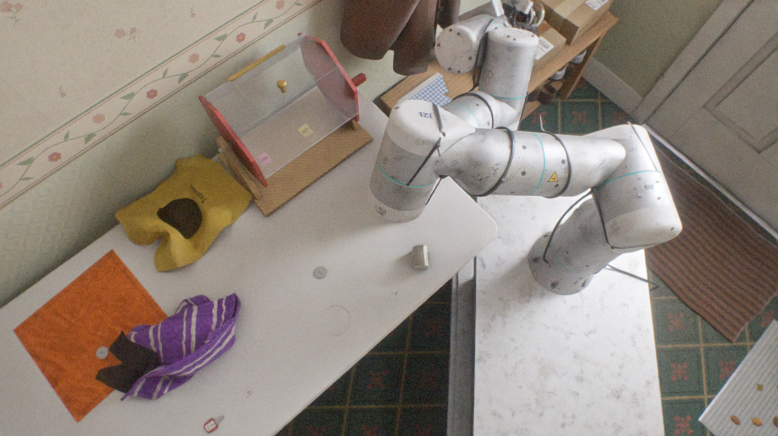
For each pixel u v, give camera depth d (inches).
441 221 42.45
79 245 43.08
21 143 31.78
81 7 28.13
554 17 62.33
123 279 40.24
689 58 65.89
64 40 28.85
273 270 40.68
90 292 39.79
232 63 40.08
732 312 68.31
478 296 44.62
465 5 60.09
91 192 39.49
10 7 25.42
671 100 73.34
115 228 41.99
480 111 34.91
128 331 38.62
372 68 55.90
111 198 41.65
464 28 37.03
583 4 62.09
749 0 55.71
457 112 33.59
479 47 36.96
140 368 37.03
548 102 77.52
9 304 39.37
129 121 36.94
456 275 64.98
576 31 61.30
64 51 29.34
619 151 31.33
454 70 38.92
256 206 42.87
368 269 40.77
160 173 43.77
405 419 63.17
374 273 40.64
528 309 44.19
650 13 66.80
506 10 42.87
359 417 63.23
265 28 39.77
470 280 64.29
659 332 67.59
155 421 36.14
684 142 76.37
